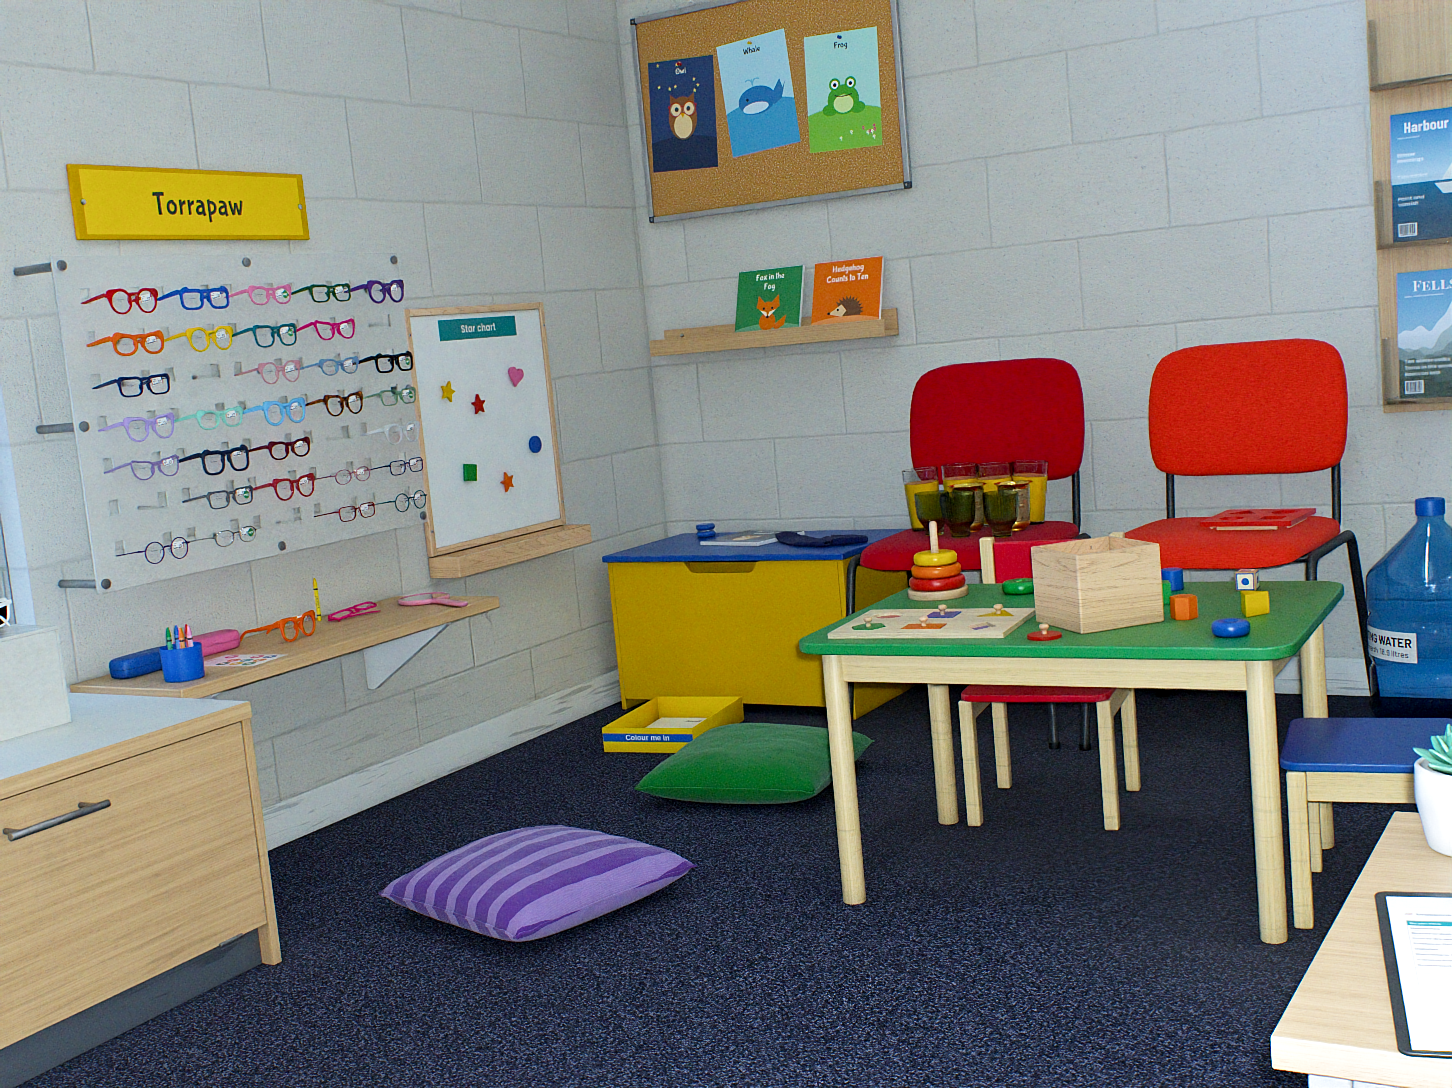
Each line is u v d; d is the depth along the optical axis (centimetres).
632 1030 239.2
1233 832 300.9
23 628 270.1
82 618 309.0
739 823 334.5
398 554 383.3
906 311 433.5
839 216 439.1
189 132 332.7
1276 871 247.0
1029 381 407.5
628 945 272.9
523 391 422.7
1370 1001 122.5
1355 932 135.5
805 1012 239.8
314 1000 261.8
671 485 478.7
